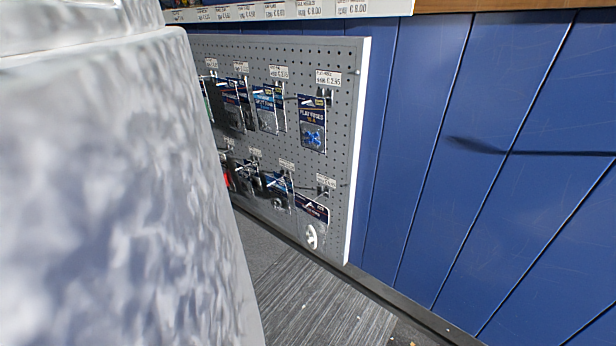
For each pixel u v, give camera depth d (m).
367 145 0.574
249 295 0.523
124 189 0.117
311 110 0.513
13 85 0.072
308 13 0.494
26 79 0.077
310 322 0.827
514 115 0.378
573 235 0.399
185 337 0.164
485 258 0.513
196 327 0.184
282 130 0.660
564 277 0.435
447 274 0.595
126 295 0.110
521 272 0.479
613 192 0.346
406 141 0.508
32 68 0.082
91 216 0.095
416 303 0.708
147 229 0.133
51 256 0.077
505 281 0.508
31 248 0.071
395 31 0.430
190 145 0.234
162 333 0.136
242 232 1.185
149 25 0.277
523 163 0.398
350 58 0.473
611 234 0.368
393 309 0.825
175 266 0.162
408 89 0.460
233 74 0.726
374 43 0.462
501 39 0.349
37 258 0.072
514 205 0.434
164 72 0.192
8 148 0.068
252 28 0.638
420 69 0.432
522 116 0.372
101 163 0.104
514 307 0.521
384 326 0.807
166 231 0.155
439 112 0.444
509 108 0.378
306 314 0.849
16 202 0.068
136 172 0.129
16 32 0.105
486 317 0.578
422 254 0.615
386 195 0.604
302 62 0.549
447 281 0.603
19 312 0.066
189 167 0.219
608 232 0.369
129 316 0.110
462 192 0.482
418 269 0.646
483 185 0.452
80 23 0.147
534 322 0.508
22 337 0.066
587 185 0.361
